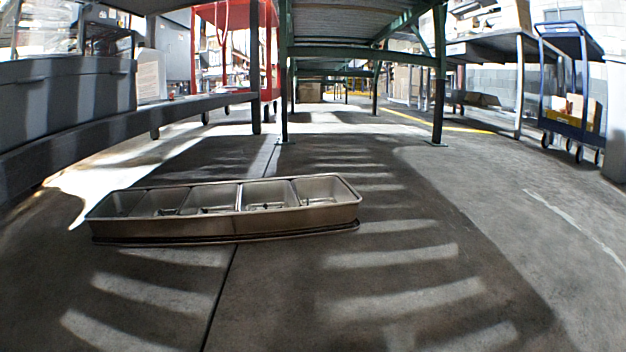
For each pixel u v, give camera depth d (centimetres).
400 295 26.2
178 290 26.9
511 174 65.3
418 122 179.7
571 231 28.9
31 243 27.7
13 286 15.9
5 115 9.3
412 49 921.6
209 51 865.4
